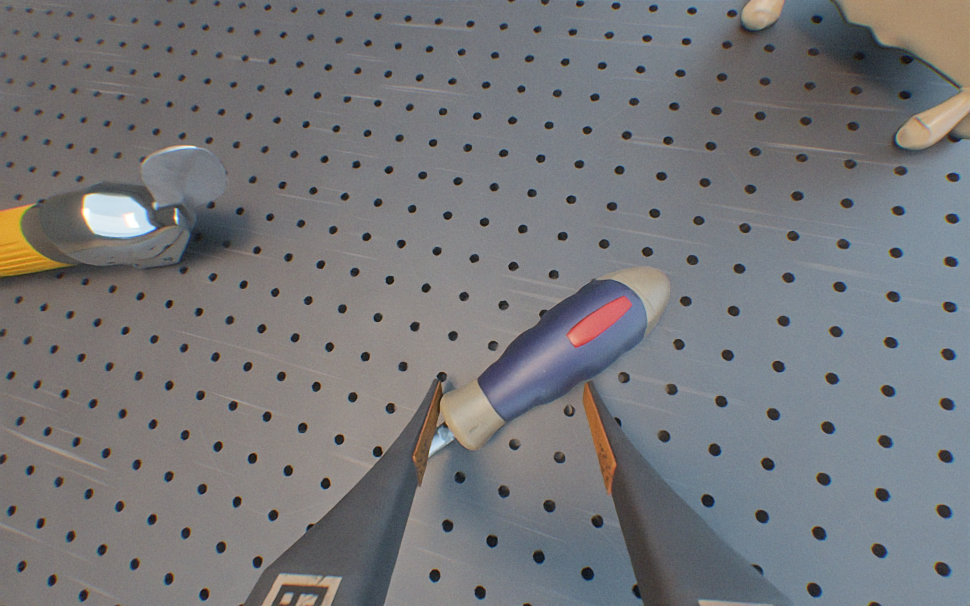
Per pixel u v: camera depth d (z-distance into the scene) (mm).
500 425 171
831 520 165
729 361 184
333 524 110
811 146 202
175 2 297
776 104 210
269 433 208
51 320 245
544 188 218
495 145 229
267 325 223
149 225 199
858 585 158
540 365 159
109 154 271
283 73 265
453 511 186
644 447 181
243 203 245
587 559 174
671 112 218
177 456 213
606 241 208
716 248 197
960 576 155
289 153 249
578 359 157
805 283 188
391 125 243
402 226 225
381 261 222
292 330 220
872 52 209
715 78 219
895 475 165
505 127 231
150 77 282
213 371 221
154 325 234
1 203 274
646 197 209
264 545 195
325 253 228
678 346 197
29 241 205
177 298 236
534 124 228
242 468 206
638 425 184
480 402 166
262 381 216
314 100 256
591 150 219
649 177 211
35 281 254
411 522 188
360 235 228
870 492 165
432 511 188
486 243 216
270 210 241
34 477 222
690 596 88
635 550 109
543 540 178
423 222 224
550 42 240
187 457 212
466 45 249
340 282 223
